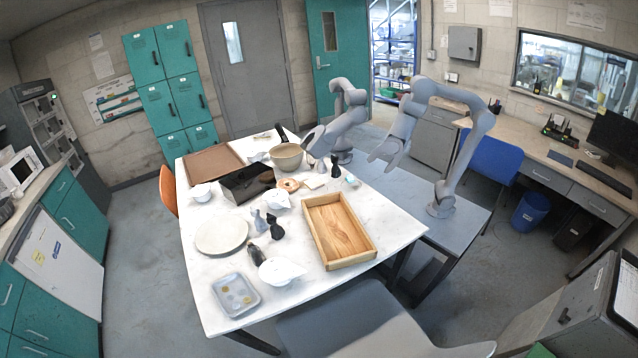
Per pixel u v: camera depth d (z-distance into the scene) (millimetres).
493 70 1518
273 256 671
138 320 984
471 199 1733
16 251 520
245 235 733
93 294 978
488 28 1347
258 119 2876
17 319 320
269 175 955
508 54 1323
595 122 826
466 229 745
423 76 562
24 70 1077
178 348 865
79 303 797
